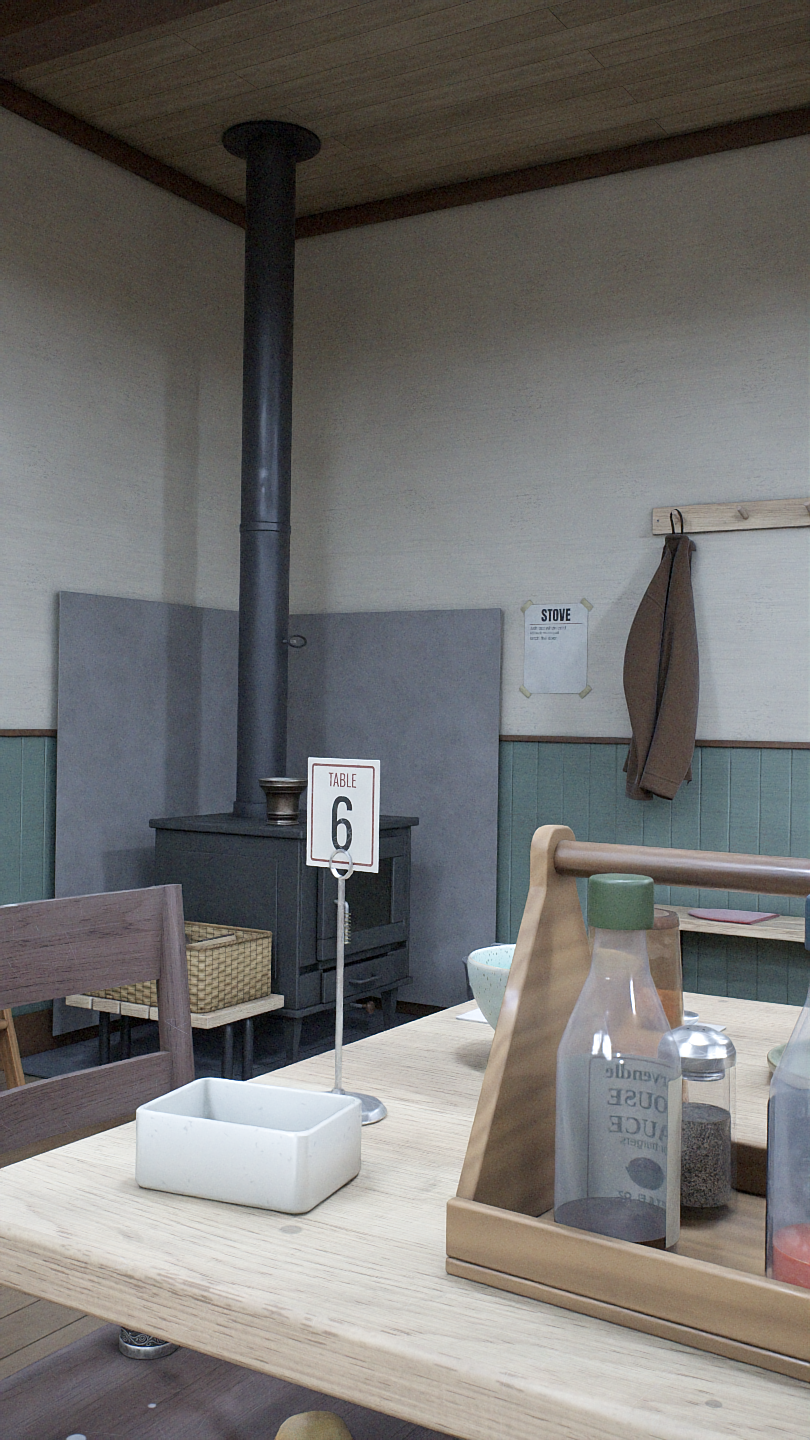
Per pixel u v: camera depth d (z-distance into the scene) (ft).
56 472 13.124
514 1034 2.136
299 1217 2.260
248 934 12.257
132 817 13.940
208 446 15.056
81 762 13.311
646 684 12.828
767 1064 3.315
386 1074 3.166
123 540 13.928
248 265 13.530
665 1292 1.834
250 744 13.460
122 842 13.819
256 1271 2.039
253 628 13.455
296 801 12.661
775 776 12.889
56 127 12.970
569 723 14.008
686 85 12.325
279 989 12.340
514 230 14.379
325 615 15.472
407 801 14.886
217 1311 1.970
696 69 12.018
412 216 15.037
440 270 14.846
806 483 12.763
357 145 13.742
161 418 14.392
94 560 13.578
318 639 15.520
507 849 14.362
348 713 15.298
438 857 14.678
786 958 12.822
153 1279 2.036
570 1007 2.286
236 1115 2.572
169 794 14.420
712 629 13.226
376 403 15.266
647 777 12.627
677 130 13.270
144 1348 3.751
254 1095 2.558
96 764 13.487
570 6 10.987
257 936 11.886
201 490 14.965
